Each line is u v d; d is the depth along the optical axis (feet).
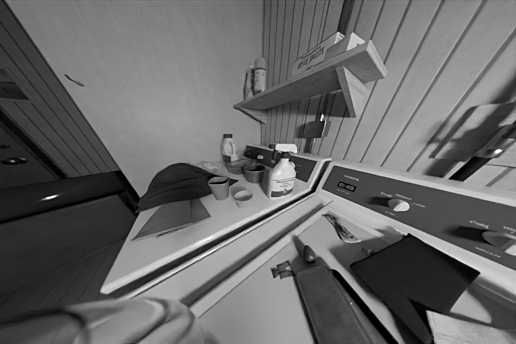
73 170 3.444
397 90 1.136
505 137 0.710
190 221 0.912
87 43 1.358
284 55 2.057
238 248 0.743
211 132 2.564
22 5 1.104
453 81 0.902
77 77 1.410
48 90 2.746
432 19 0.908
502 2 0.718
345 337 0.377
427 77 0.987
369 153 1.435
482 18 0.771
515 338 0.404
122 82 1.611
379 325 0.421
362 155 1.499
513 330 0.429
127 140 1.869
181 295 0.527
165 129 2.087
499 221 0.622
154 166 2.218
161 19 1.584
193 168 1.928
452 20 0.849
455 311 0.472
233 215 1.034
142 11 1.477
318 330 0.401
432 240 0.779
